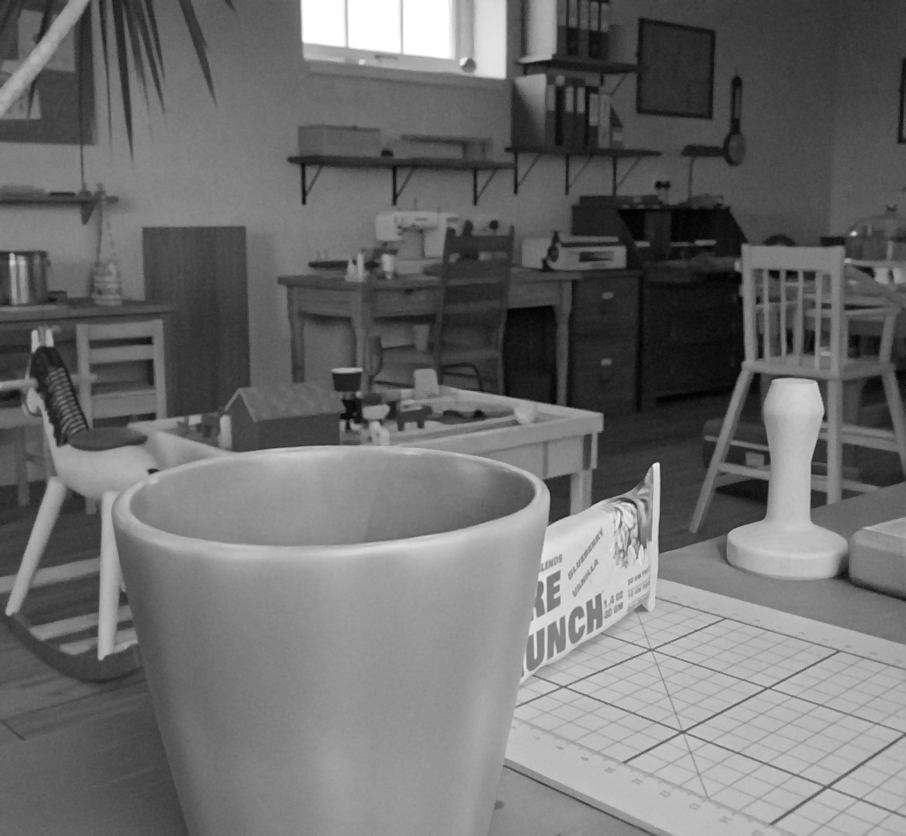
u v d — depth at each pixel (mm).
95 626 2774
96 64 4510
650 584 466
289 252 5187
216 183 4910
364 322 4774
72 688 2549
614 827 319
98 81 4524
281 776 260
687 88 6830
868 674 417
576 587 413
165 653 264
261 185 5053
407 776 266
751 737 367
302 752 258
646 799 328
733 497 4268
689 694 399
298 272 5231
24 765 354
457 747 272
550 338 5795
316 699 253
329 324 5376
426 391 3672
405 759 264
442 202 5730
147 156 4693
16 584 2830
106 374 4692
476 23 6010
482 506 327
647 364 6071
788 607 497
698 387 6360
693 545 590
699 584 528
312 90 5163
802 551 533
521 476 313
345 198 5349
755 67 7248
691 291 6238
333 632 248
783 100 7483
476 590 261
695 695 398
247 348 4968
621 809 322
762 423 4217
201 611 252
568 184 6284
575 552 409
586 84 6288
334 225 5327
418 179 5614
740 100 7149
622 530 437
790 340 7267
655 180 6743
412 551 249
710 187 7099
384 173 5477
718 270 5782
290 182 5147
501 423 3264
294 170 5153
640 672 418
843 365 3622
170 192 4778
